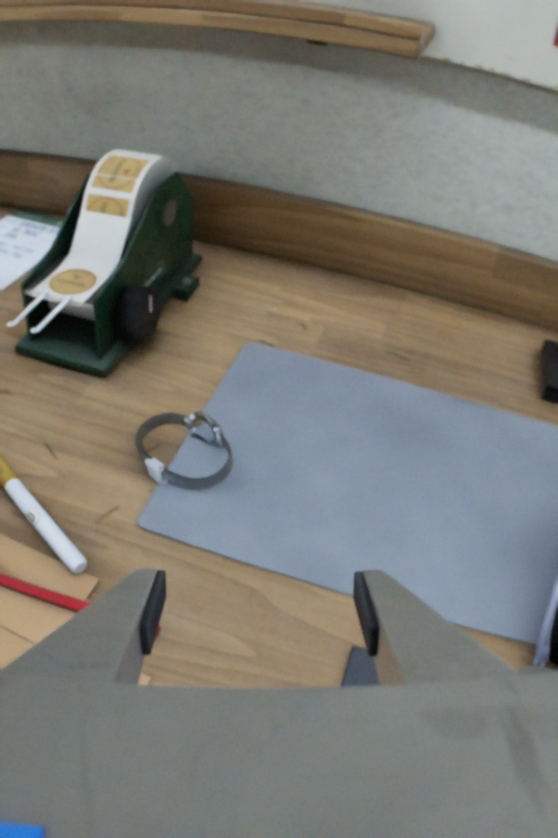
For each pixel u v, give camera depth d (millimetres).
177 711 92
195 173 718
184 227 660
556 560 460
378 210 679
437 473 516
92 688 97
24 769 77
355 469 514
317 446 529
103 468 502
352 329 645
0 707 90
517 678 98
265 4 462
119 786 75
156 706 93
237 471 506
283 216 696
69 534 457
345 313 663
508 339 653
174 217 624
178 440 528
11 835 64
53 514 468
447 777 77
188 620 417
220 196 704
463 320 670
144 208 591
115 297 563
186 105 669
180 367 589
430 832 67
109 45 646
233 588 436
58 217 777
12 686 95
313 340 628
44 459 504
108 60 658
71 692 95
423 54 542
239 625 417
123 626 149
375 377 592
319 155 661
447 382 598
